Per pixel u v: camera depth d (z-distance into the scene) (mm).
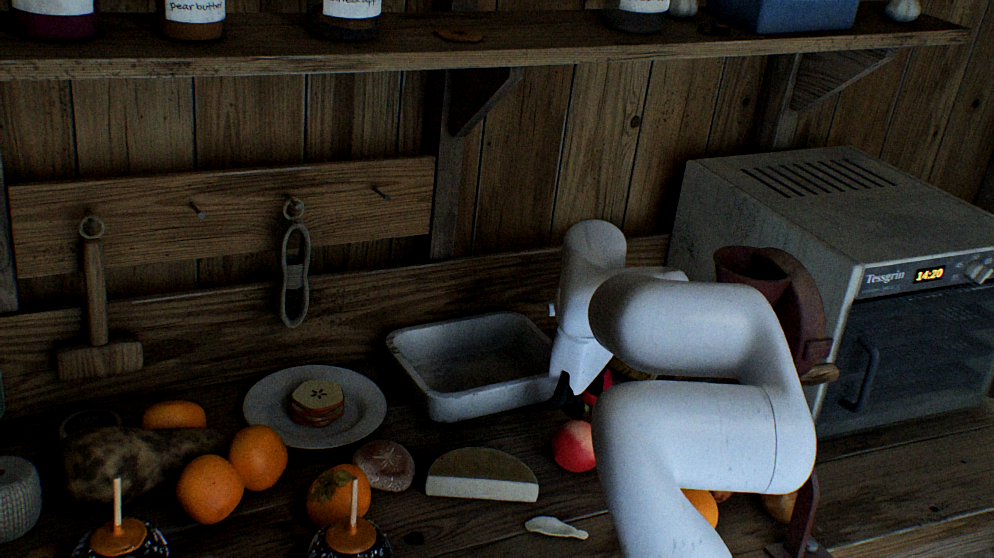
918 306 1447
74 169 1328
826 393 1505
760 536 1301
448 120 1451
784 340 882
